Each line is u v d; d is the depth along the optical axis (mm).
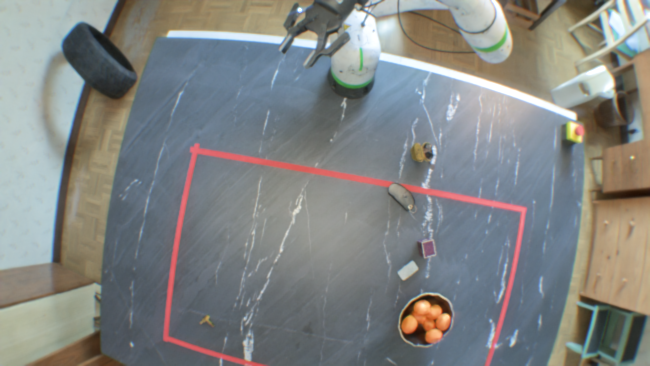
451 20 1872
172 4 1906
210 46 996
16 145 1250
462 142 957
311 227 935
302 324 906
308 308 911
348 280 919
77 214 1760
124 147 964
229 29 1872
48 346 1116
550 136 958
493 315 900
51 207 1630
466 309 904
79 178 1785
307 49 990
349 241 930
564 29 1879
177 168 955
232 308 911
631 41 1400
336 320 907
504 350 885
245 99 975
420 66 986
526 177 944
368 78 858
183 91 981
